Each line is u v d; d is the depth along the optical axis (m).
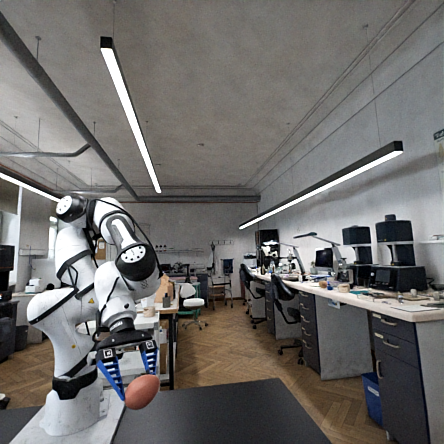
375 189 3.273
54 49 2.525
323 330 2.841
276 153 5.393
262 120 4.049
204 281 7.228
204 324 5.220
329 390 2.571
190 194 8.140
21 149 4.740
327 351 2.816
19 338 4.063
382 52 2.732
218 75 2.986
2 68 2.746
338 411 2.232
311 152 4.872
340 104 3.658
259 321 4.839
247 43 2.545
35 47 2.493
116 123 3.960
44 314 0.738
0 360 3.567
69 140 4.458
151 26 2.314
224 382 2.815
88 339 0.813
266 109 3.740
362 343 2.886
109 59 1.912
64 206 0.892
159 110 3.657
